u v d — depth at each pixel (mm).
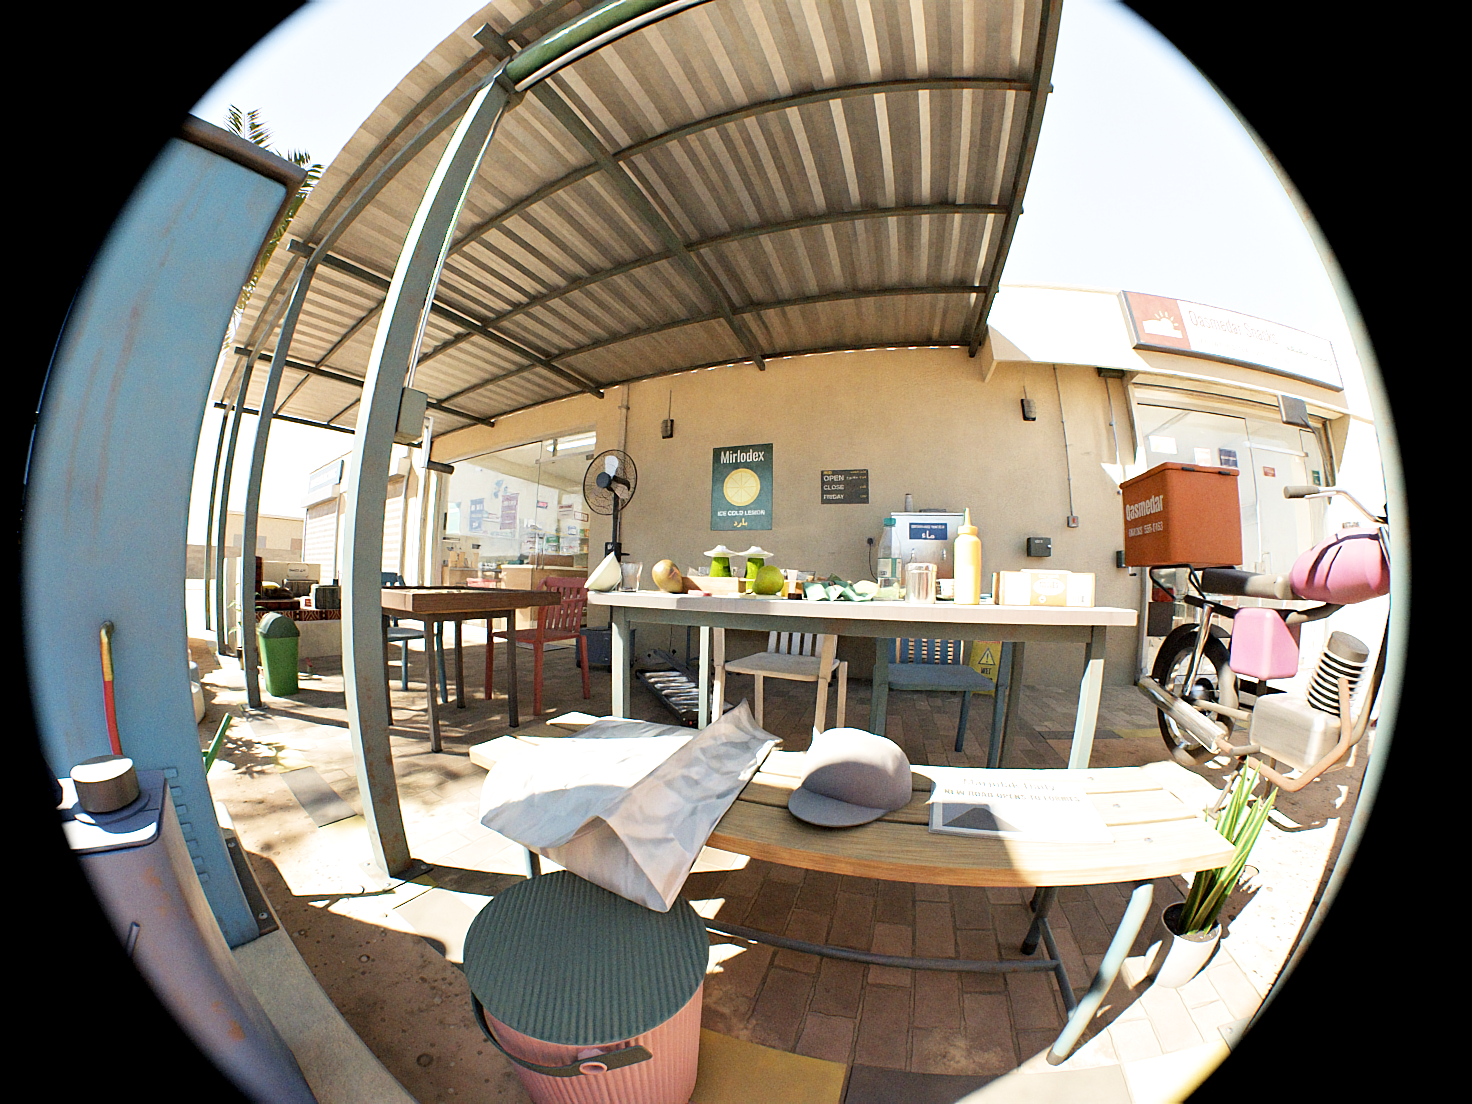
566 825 553
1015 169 1268
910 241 2026
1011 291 2602
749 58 970
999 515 3085
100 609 201
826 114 1224
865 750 587
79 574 170
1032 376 2931
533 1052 271
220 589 2258
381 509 826
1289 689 1514
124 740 213
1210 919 326
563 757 736
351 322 2471
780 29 827
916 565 874
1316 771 365
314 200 1206
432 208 780
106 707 182
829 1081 391
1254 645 740
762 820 567
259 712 1479
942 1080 346
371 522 804
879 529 3477
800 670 1750
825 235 2091
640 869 490
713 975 654
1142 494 1386
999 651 2672
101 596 203
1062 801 500
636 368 4115
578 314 3008
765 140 1434
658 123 1324
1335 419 1277
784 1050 465
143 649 262
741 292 2806
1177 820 365
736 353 3792
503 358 3640
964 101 982
